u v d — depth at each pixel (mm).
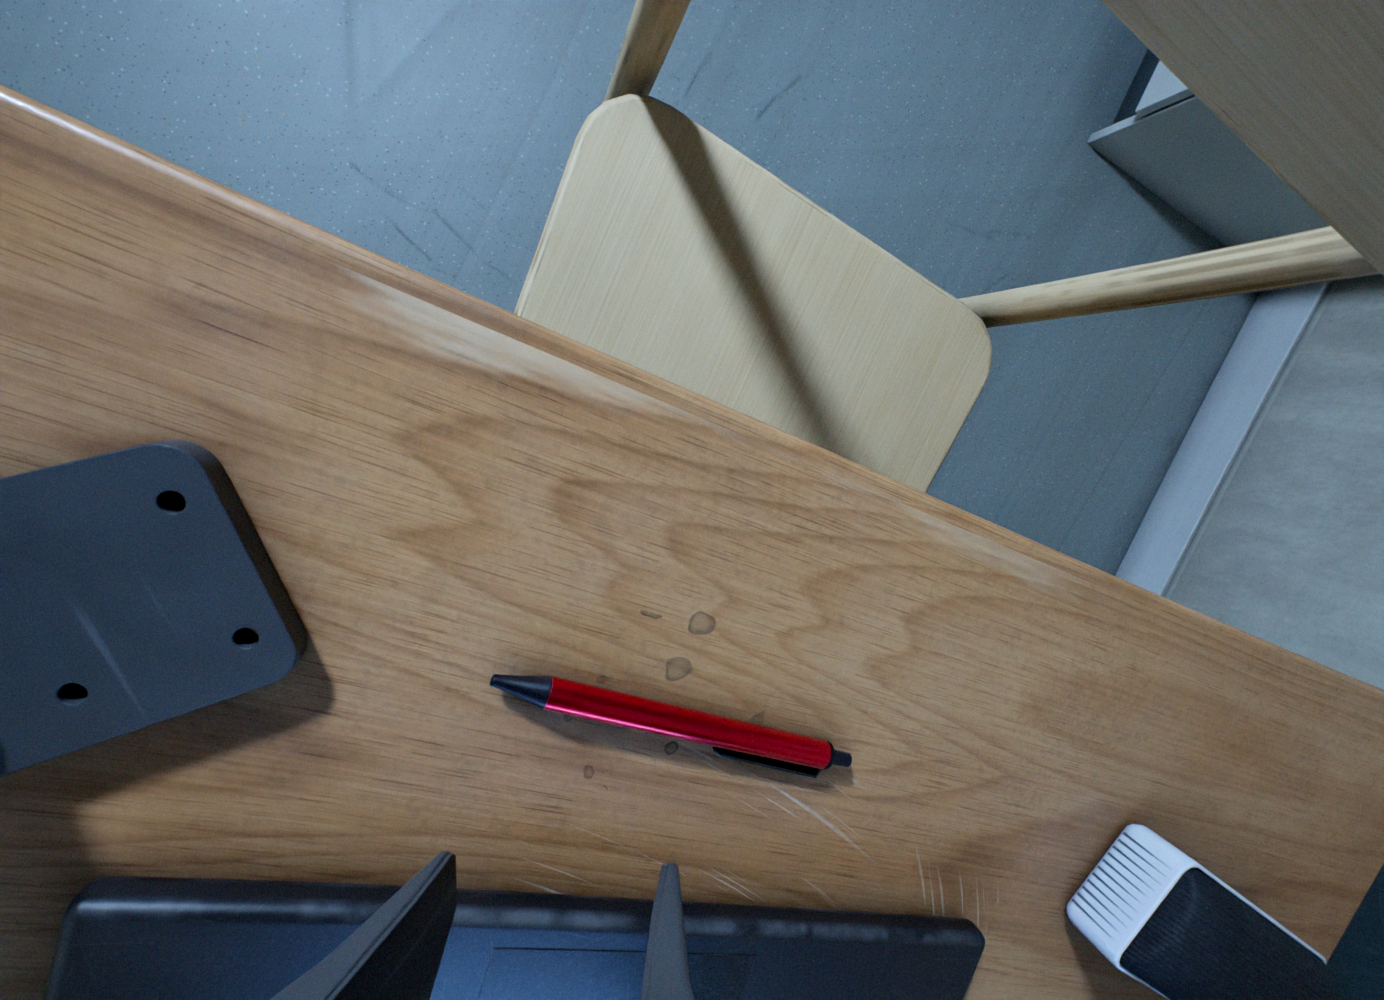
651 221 449
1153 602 279
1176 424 1231
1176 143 968
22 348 153
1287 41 211
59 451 159
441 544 189
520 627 202
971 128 978
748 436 208
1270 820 339
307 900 191
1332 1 195
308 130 752
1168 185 1061
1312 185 260
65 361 155
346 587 185
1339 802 352
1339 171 249
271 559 177
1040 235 1054
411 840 208
